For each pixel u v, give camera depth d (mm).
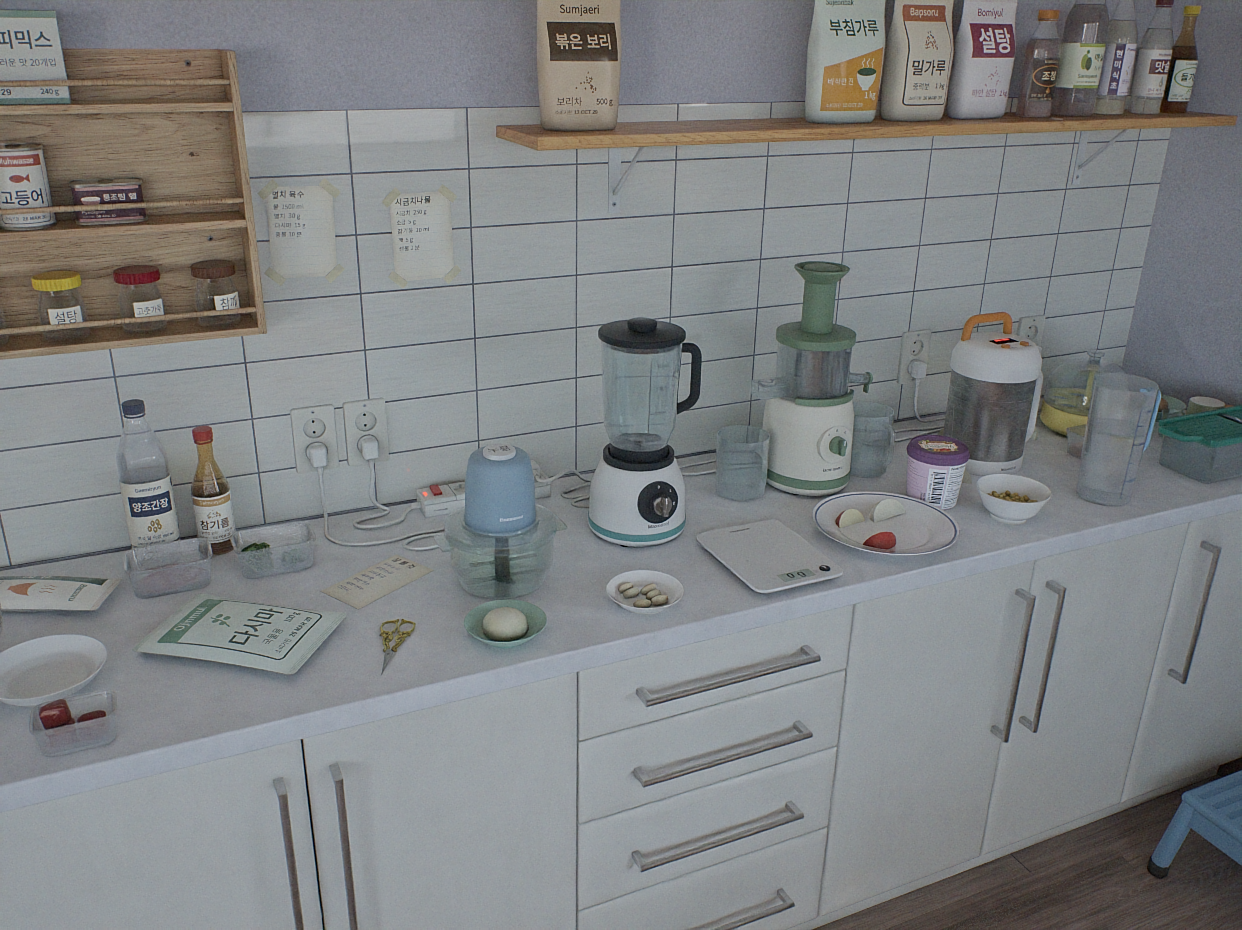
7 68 1447
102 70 1555
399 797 1526
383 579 1729
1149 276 2606
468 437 2016
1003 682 2023
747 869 1904
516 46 1796
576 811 1687
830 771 1904
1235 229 2388
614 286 2032
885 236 2258
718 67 1964
